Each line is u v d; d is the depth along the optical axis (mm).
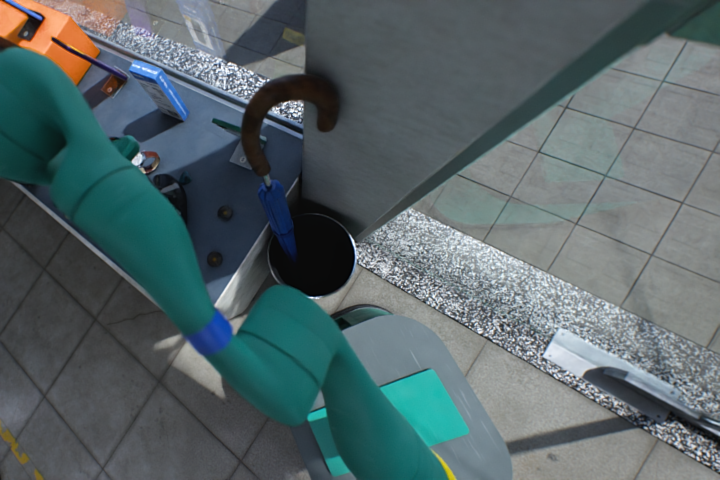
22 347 1313
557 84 220
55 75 189
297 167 554
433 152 269
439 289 916
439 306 907
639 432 735
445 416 608
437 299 912
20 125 187
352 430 271
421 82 209
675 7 155
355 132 313
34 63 182
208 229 577
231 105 631
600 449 747
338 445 292
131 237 193
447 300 904
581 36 136
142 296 1202
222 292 542
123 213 191
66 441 1157
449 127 231
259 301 259
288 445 942
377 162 341
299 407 198
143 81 555
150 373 1122
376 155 329
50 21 687
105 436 1117
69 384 1208
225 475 973
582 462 751
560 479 755
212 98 643
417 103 229
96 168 191
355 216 563
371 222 540
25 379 1272
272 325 223
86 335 1235
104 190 189
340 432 284
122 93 721
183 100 664
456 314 890
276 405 196
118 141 369
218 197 586
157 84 532
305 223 695
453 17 160
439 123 234
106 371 1174
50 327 1294
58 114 185
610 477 732
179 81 686
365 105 266
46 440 1181
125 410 1117
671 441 714
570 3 129
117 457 1087
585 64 200
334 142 358
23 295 1376
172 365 1104
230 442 991
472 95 195
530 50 153
